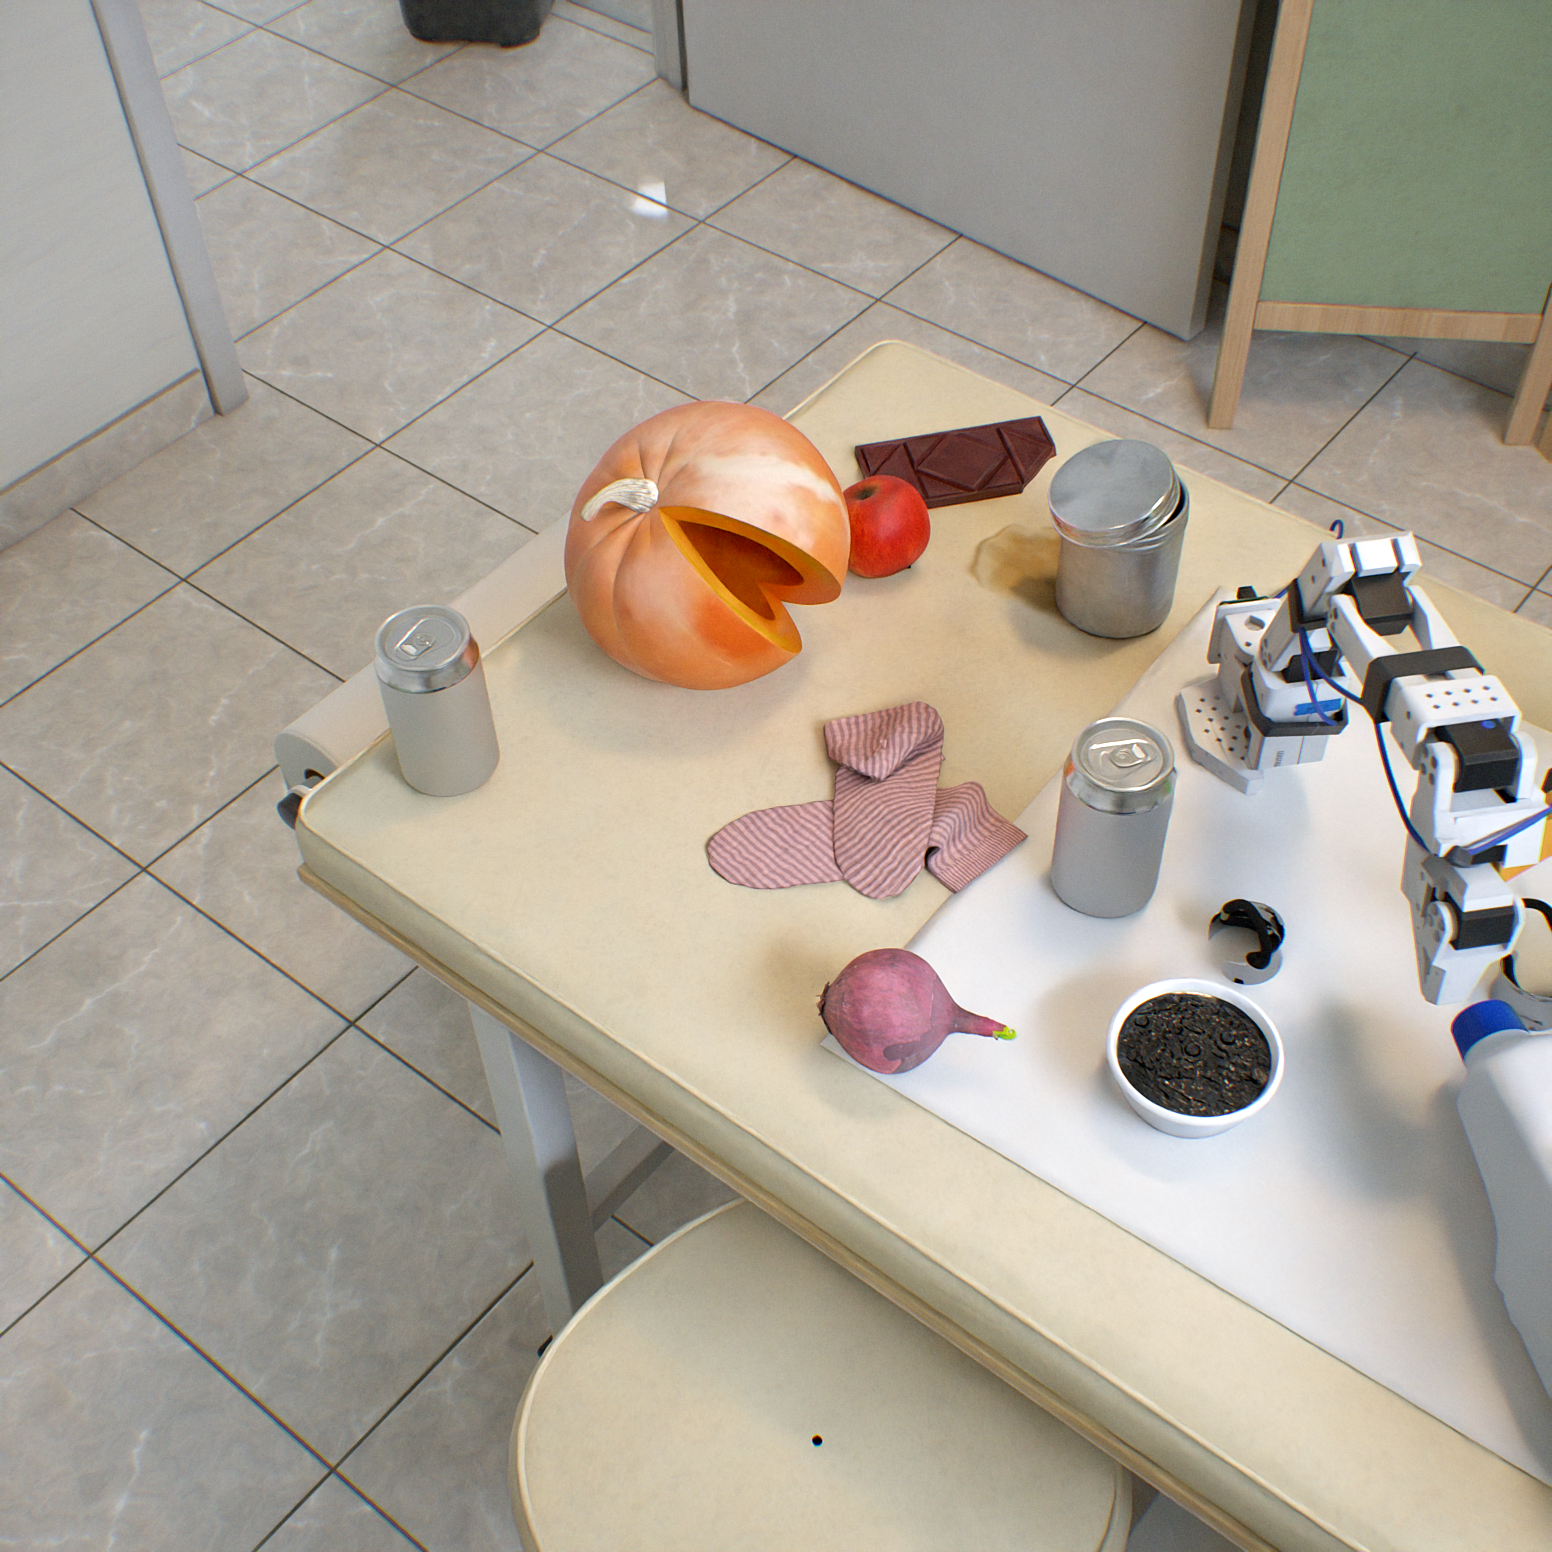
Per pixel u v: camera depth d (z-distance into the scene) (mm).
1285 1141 1123
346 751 1444
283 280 2901
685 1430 1206
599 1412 1218
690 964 1217
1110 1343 1049
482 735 1284
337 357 2774
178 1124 1949
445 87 3256
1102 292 2798
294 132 3174
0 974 2075
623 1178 1636
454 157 3114
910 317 2806
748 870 1259
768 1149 1144
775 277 2879
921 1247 1094
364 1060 1994
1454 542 2469
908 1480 1182
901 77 2827
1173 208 2622
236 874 2158
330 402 2707
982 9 2651
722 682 1310
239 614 2431
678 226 2972
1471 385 2676
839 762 1297
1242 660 1286
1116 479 1336
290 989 2054
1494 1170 1035
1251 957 1170
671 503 1270
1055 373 2713
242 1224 1874
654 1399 1220
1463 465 2566
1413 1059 1158
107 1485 1710
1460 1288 1061
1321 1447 1008
